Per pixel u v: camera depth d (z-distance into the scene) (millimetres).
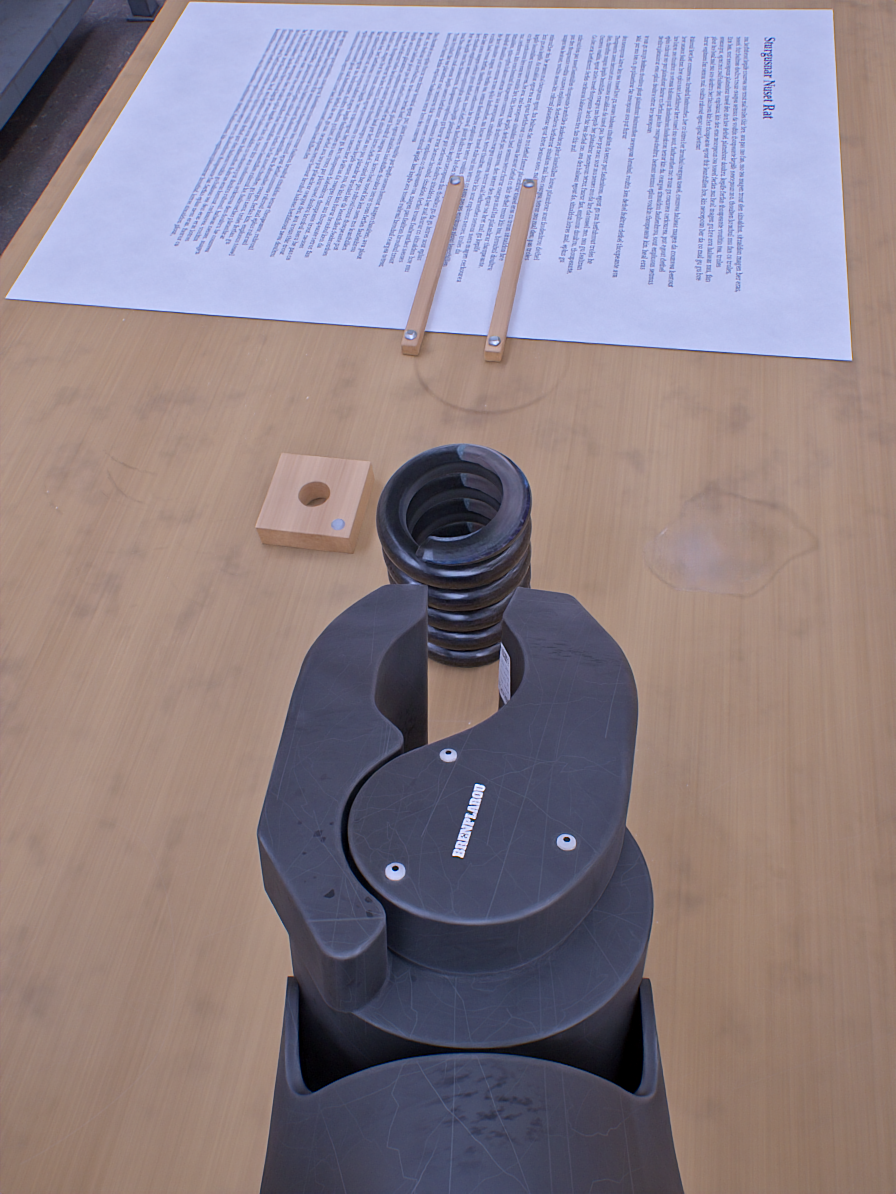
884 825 296
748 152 487
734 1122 256
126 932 296
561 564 359
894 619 335
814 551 353
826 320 417
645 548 360
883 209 456
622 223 465
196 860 307
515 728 175
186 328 449
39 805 322
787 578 348
